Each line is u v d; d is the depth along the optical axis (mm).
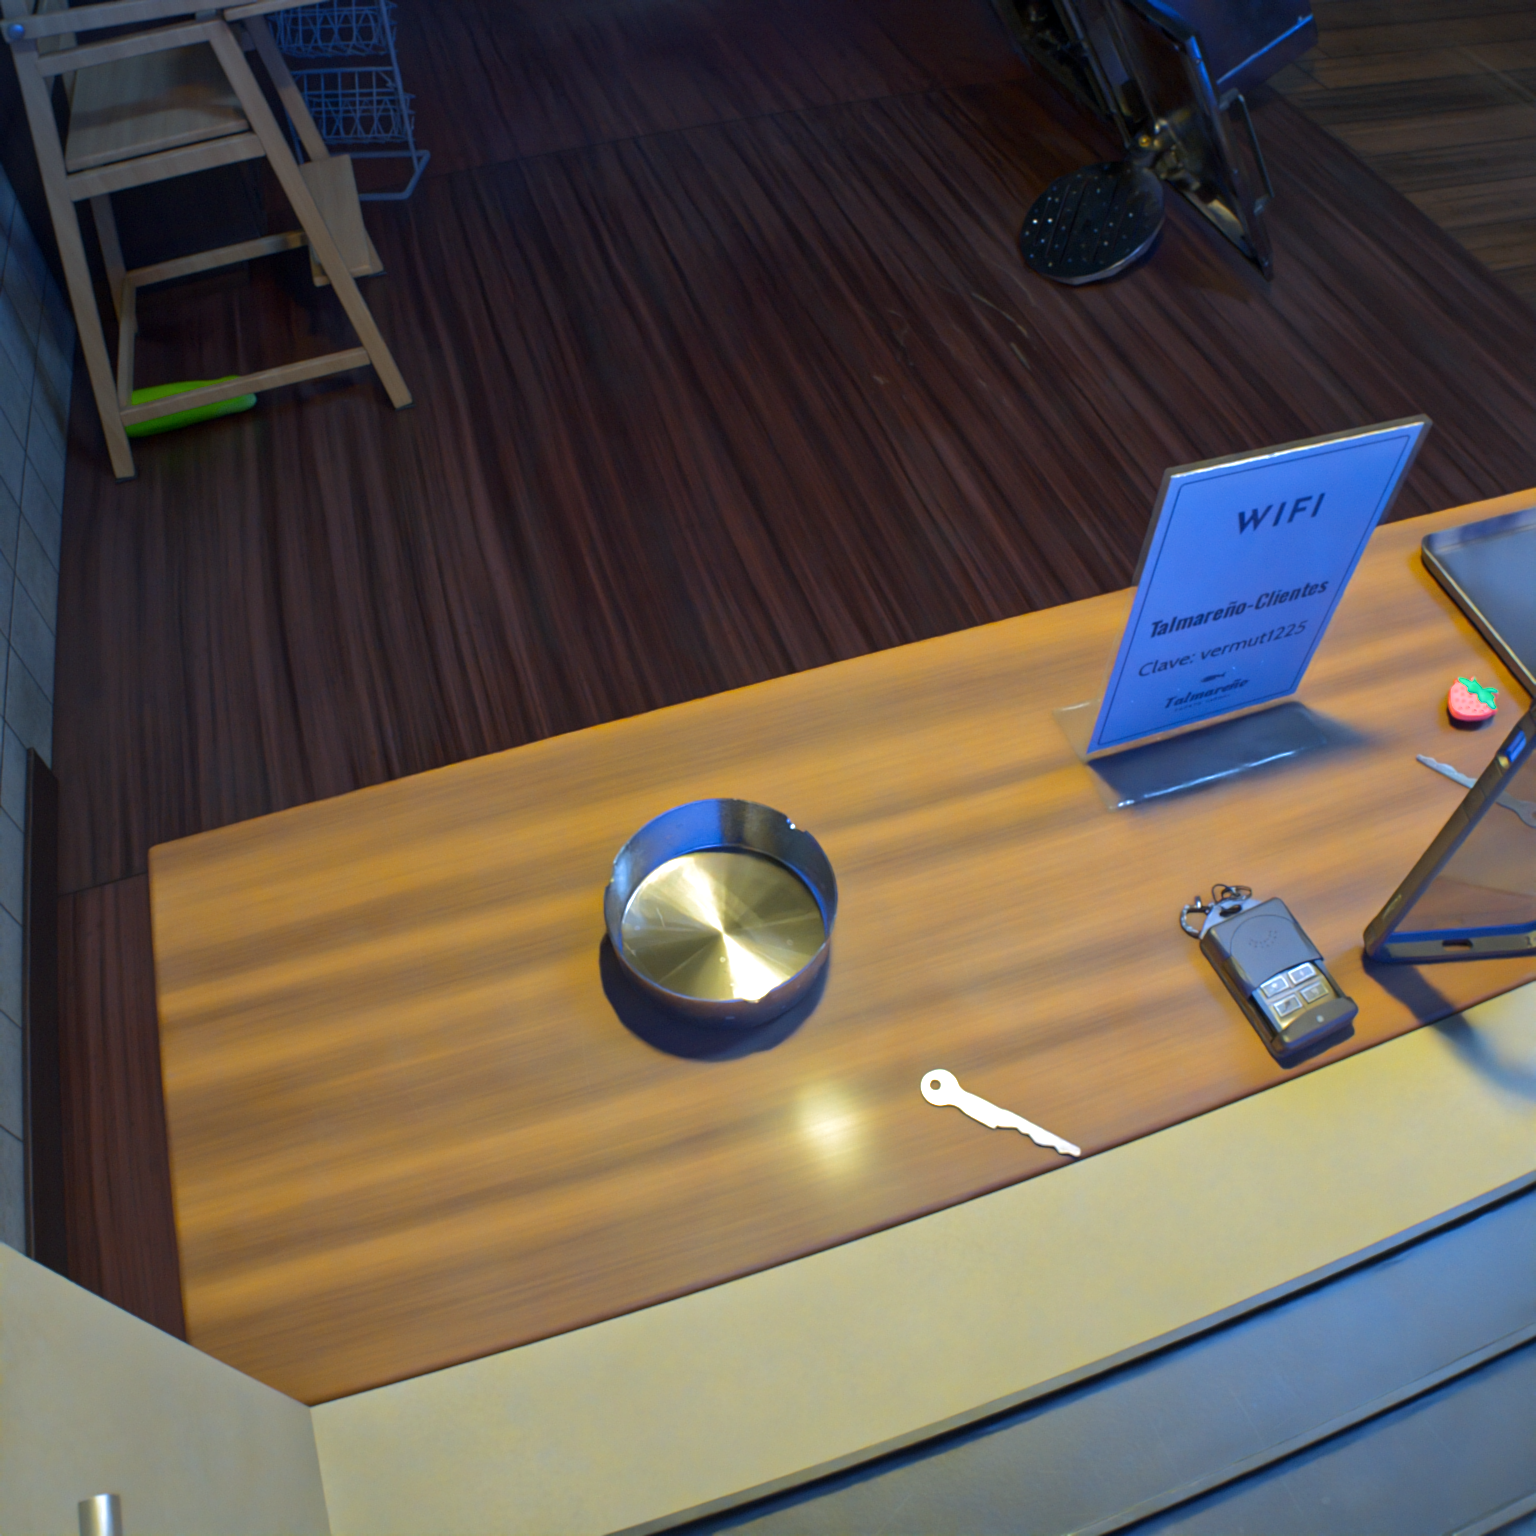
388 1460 375
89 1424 237
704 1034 459
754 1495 350
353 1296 404
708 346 2322
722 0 3271
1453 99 2973
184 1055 454
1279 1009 449
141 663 1893
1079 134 2807
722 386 2251
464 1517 365
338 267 1985
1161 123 2404
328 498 2099
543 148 2786
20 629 1779
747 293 2422
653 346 2324
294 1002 467
